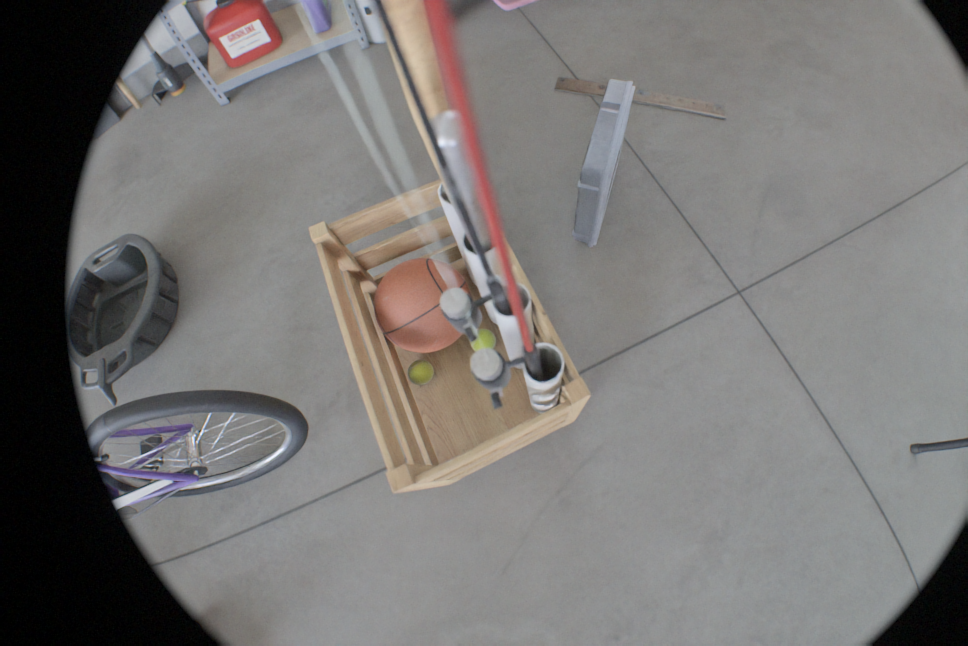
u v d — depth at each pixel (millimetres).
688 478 1029
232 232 1323
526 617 906
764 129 1495
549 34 1706
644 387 1121
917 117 1556
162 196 1393
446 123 508
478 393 1071
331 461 1044
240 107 1564
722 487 1019
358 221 875
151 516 962
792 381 1124
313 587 921
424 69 545
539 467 1042
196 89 1628
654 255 1282
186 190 1400
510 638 887
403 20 473
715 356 1155
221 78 1502
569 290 1235
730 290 1234
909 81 1652
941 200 1382
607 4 1799
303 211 1352
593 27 1727
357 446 1060
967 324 1185
